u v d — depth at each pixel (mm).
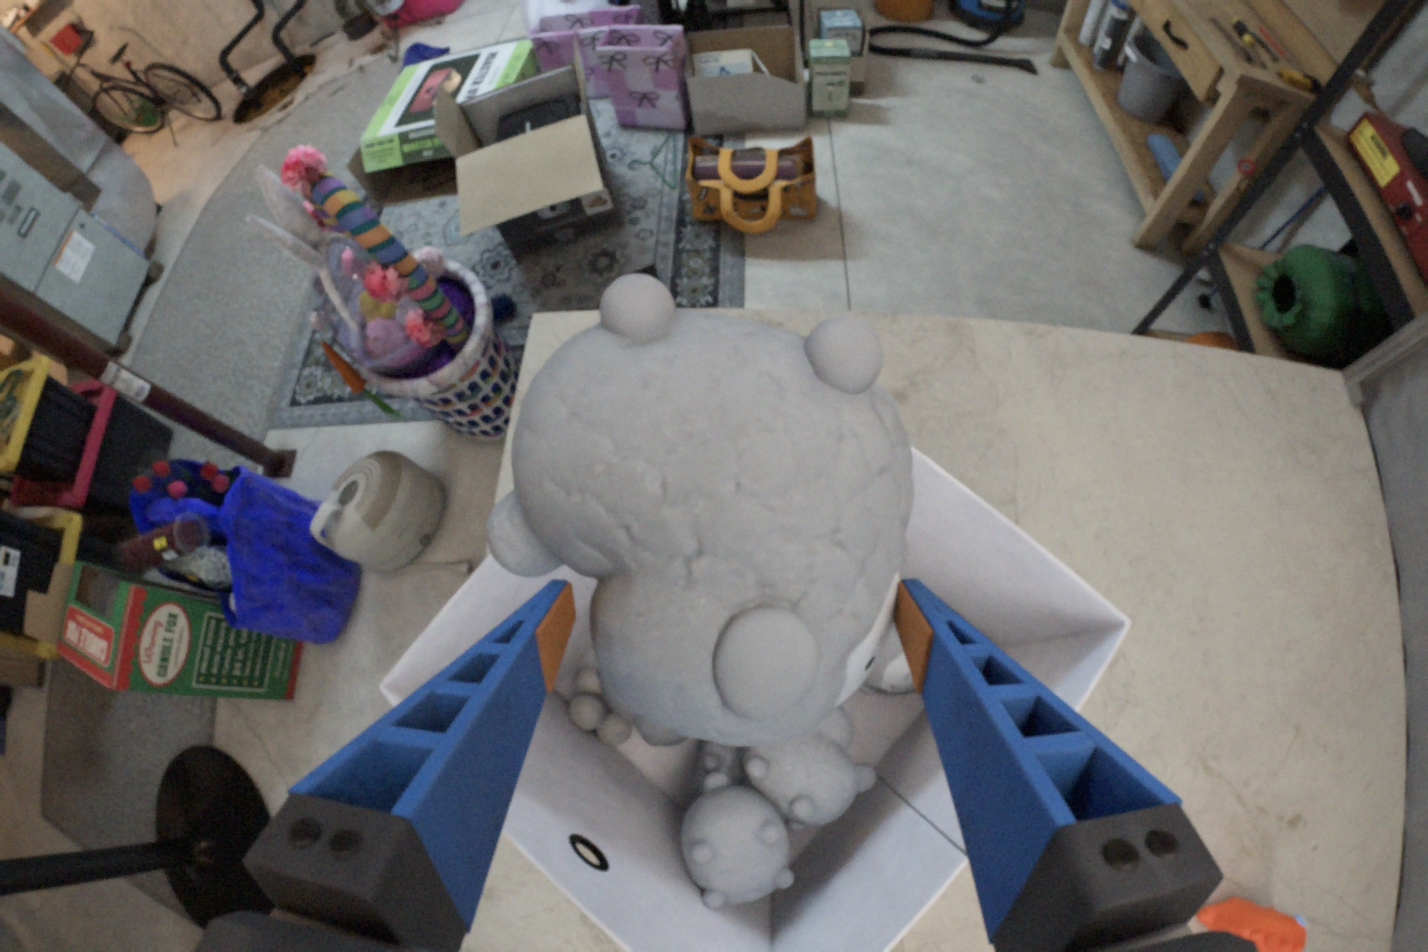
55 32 2088
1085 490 607
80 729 1607
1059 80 1799
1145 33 1364
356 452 1715
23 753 1628
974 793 80
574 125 1373
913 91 1848
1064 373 652
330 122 2385
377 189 2025
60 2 1891
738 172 1587
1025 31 1917
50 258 1656
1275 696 490
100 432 1517
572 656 603
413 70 1961
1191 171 1178
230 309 2065
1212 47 874
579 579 481
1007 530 312
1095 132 1695
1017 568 338
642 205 1828
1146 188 1397
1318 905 389
